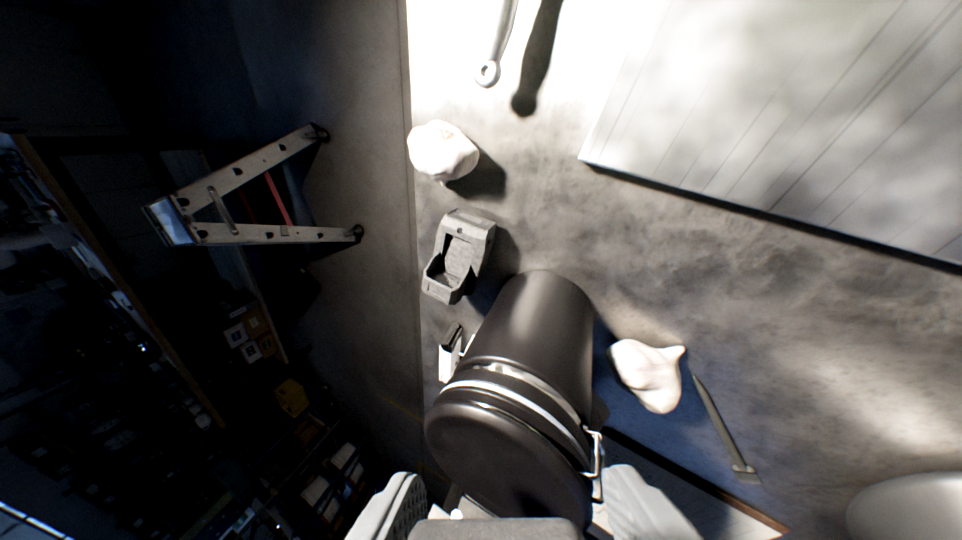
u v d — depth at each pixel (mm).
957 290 153
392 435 2887
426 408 512
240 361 4189
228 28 1499
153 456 3410
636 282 234
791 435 227
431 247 332
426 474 2896
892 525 191
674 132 168
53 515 3027
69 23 2109
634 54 162
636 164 184
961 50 114
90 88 2265
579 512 126
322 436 3525
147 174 2679
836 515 237
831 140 140
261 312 2380
